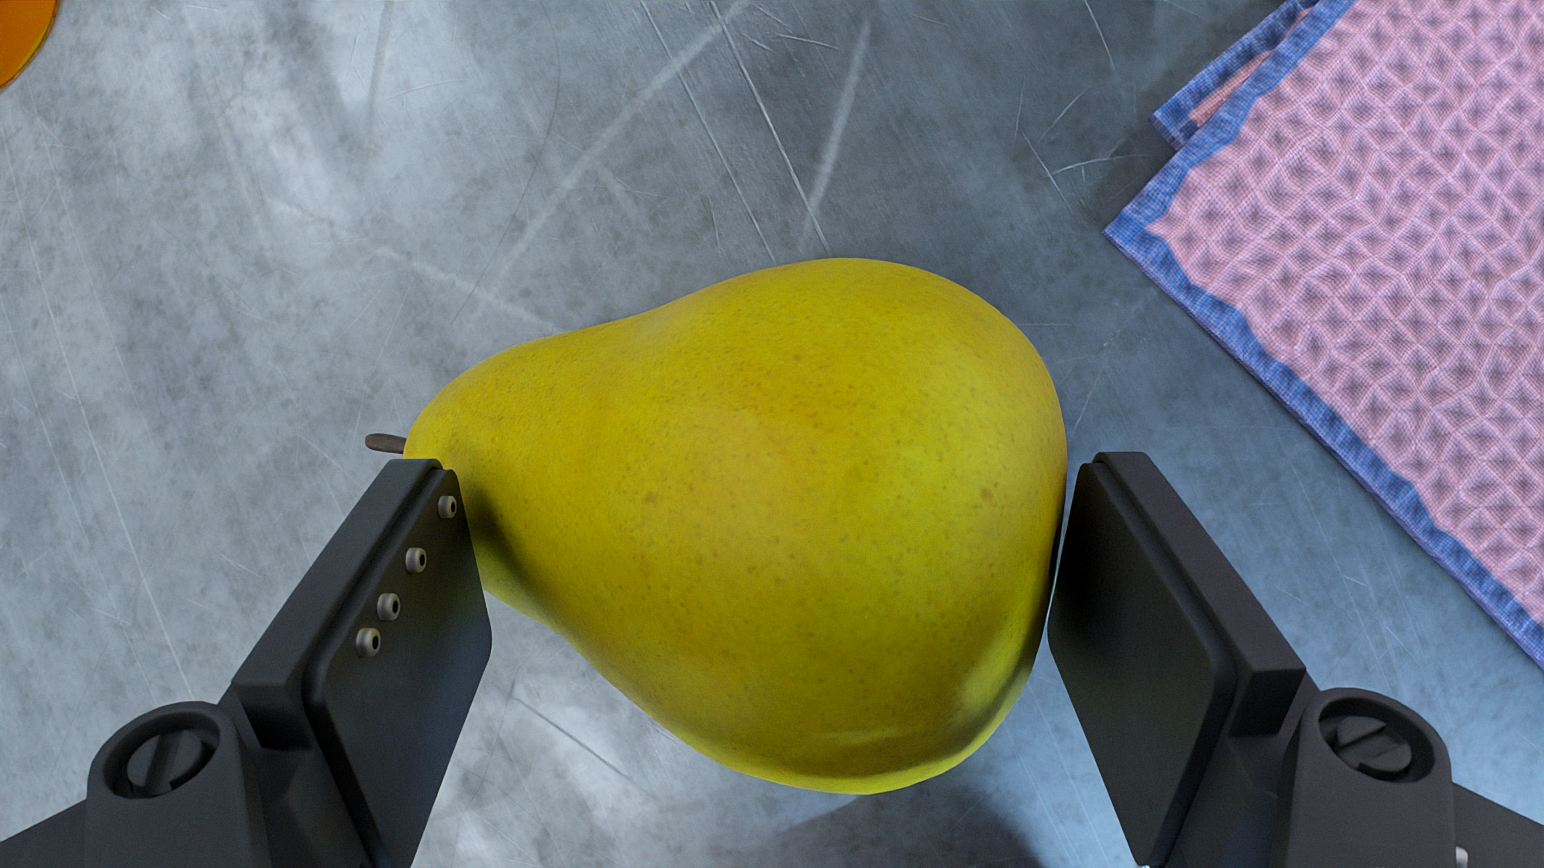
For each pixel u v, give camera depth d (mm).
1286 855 56
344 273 149
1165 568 83
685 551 80
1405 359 131
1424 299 131
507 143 147
